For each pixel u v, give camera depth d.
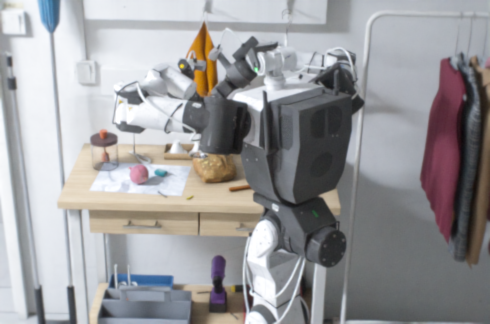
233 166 2.979
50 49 3.000
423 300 3.582
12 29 3.044
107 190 2.900
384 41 3.072
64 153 3.291
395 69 3.119
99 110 3.208
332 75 2.371
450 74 2.782
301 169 2.175
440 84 2.935
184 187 2.933
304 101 2.168
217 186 2.945
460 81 2.655
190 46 2.971
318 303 3.026
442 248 3.464
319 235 2.259
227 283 3.555
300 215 2.285
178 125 2.161
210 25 3.053
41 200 3.387
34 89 3.173
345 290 3.163
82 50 3.089
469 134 2.648
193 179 2.992
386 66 3.114
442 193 2.846
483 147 2.647
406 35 3.060
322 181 2.264
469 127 2.650
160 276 3.451
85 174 3.012
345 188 3.345
